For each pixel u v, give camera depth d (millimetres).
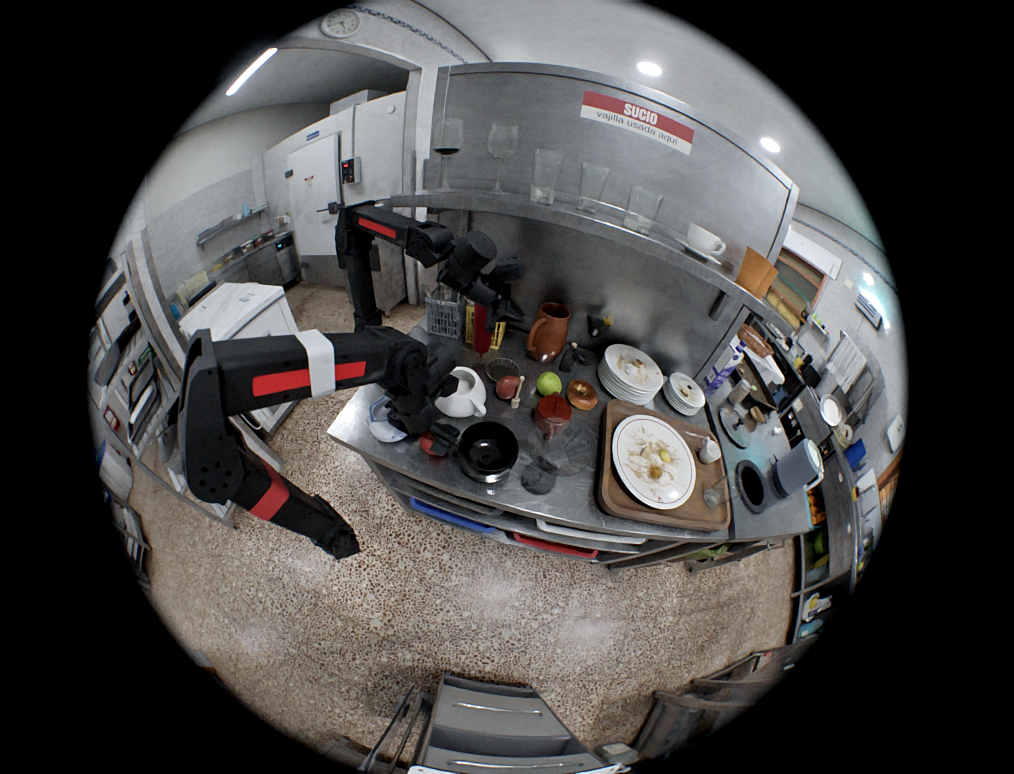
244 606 491
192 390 72
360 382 241
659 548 622
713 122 199
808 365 1364
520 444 575
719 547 597
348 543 310
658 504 443
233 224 1590
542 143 438
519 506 474
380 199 1727
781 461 512
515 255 402
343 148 1467
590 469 544
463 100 369
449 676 559
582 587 982
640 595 923
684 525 413
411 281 2343
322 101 1441
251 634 377
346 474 1261
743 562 927
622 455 531
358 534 1047
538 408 595
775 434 669
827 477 713
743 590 766
